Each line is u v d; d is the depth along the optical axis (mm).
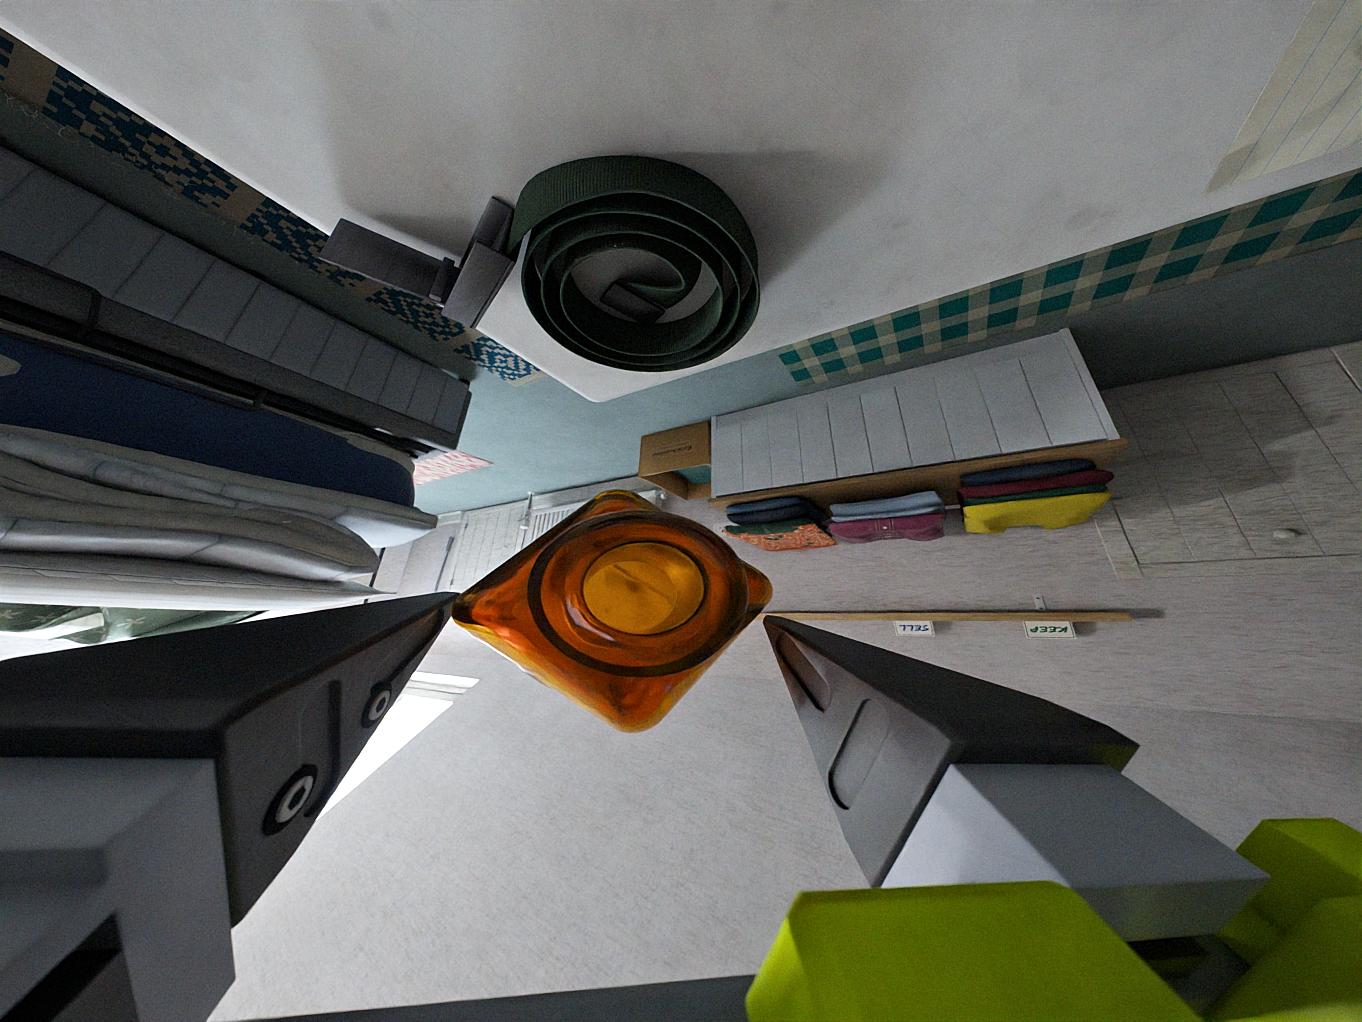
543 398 1445
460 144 161
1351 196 744
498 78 141
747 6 124
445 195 180
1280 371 1154
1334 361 1111
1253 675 991
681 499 2018
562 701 1727
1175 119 150
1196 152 161
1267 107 146
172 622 1199
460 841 1233
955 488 1212
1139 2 123
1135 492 1208
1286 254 858
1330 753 862
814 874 911
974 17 126
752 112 150
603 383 319
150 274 791
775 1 123
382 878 1189
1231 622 1038
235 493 787
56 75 601
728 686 1540
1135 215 185
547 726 1607
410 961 968
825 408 1332
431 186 177
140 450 711
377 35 131
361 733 60
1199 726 978
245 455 882
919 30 129
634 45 133
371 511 973
